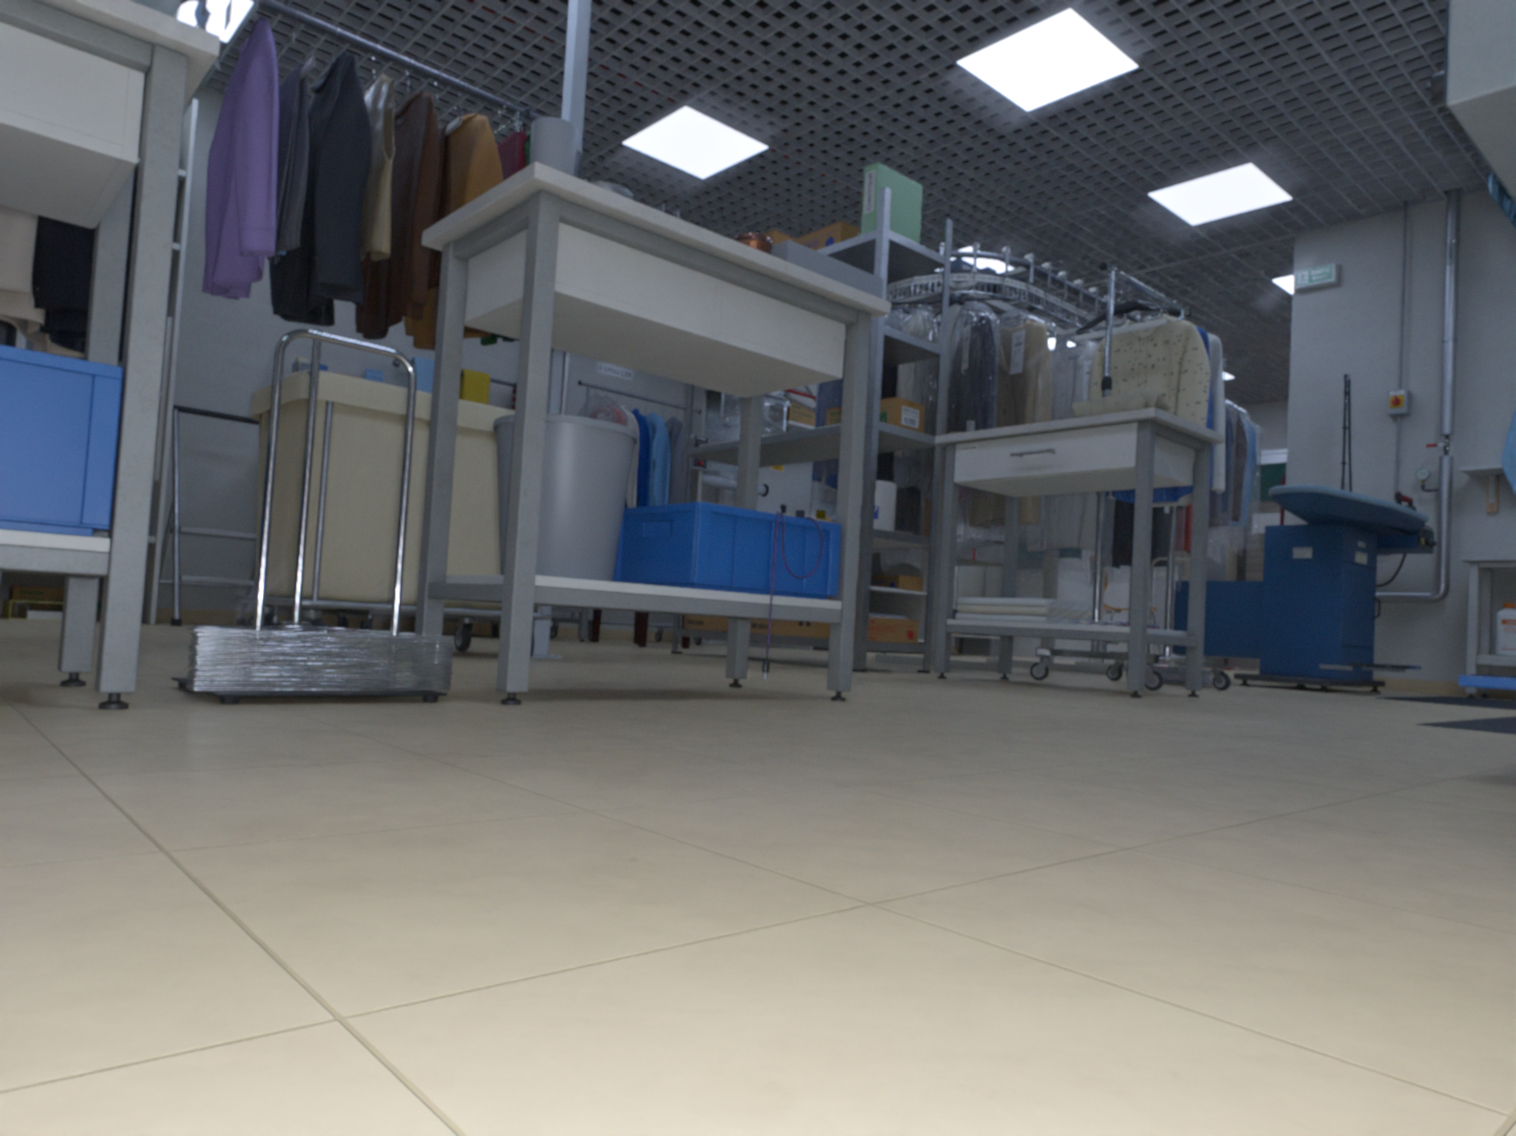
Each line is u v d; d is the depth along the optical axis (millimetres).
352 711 1417
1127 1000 440
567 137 1695
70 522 1243
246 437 5247
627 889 572
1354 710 3084
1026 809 923
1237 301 7419
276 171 2675
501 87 4960
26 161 1330
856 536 2202
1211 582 8712
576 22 3568
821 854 690
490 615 3121
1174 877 682
